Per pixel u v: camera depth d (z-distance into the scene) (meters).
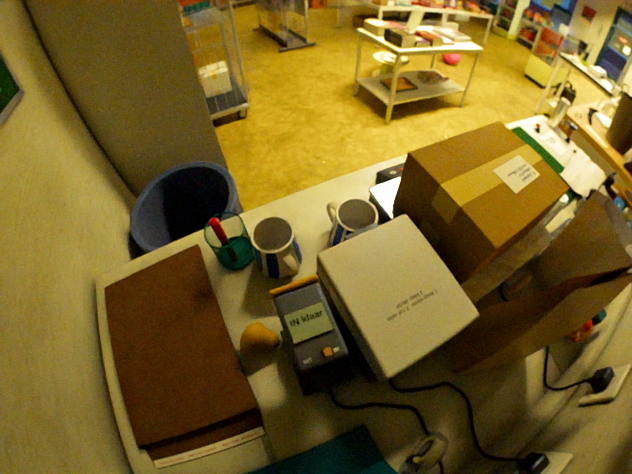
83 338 0.446
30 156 0.408
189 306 0.512
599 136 0.928
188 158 1.097
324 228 0.621
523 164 0.438
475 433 0.375
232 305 0.531
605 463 0.127
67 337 0.395
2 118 0.293
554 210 0.495
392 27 1.790
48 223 0.447
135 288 0.531
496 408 0.399
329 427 0.409
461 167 0.430
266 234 0.576
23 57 0.354
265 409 0.427
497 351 0.322
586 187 0.638
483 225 0.367
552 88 3.095
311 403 0.433
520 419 0.377
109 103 0.735
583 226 0.369
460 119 2.358
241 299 0.538
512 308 0.314
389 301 0.371
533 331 0.268
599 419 0.205
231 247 0.498
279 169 2.000
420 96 2.205
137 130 0.876
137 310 0.505
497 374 0.434
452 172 0.423
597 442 0.169
